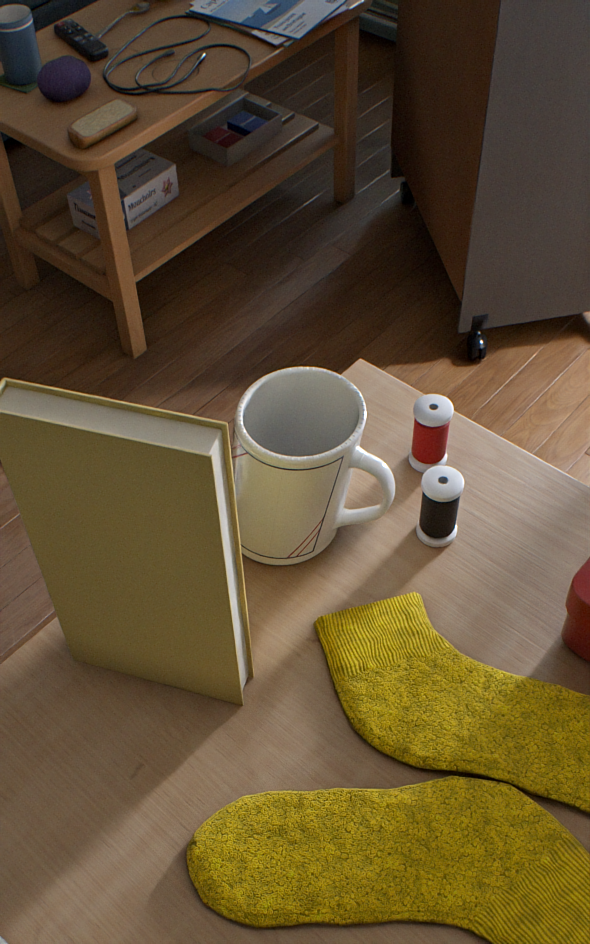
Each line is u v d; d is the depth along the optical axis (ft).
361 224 7.061
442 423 1.979
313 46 8.718
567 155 5.204
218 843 1.590
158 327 6.483
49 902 1.574
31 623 5.092
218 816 1.619
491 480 2.068
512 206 5.383
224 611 1.553
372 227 7.032
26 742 1.750
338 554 1.970
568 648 1.798
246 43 5.834
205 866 1.568
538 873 1.535
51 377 6.237
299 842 1.582
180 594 1.557
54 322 6.567
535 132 5.069
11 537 5.450
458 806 1.605
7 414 1.352
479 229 5.458
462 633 1.842
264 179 6.566
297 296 6.603
